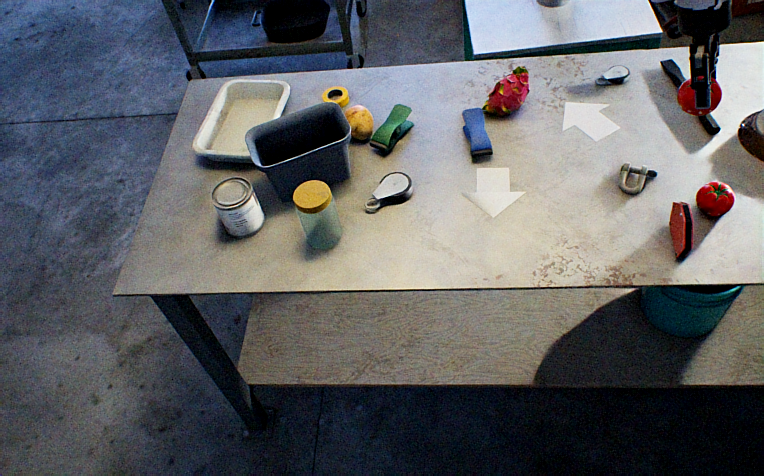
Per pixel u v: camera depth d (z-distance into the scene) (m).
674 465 1.832
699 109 1.094
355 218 1.419
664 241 1.280
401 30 3.199
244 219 1.385
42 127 3.114
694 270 1.233
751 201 1.310
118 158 2.910
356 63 2.998
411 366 1.879
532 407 1.985
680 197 1.338
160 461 2.039
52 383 2.260
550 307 1.933
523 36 1.714
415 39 3.142
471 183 1.435
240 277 1.364
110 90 3.218
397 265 1.330
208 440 2.060
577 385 1.783
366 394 2.082
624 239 1.295
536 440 1.924
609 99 1.534
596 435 1.910
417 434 1.982
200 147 1.562
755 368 1.743
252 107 1.683
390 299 2.023
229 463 2.006
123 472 2.034
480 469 1.896
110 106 3.141
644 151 1.425
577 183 1.396
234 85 1.682
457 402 2.026
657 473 1.825
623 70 1.557
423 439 1.971
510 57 1.709
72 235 2.666
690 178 1.364
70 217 2.729
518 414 1.978
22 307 2.477
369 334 1.959
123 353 2.295
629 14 1.711
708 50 1.025
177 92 3.138
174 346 2.284
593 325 1.880
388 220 1.404
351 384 1.871
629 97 1.529
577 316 1.904
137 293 1.375
